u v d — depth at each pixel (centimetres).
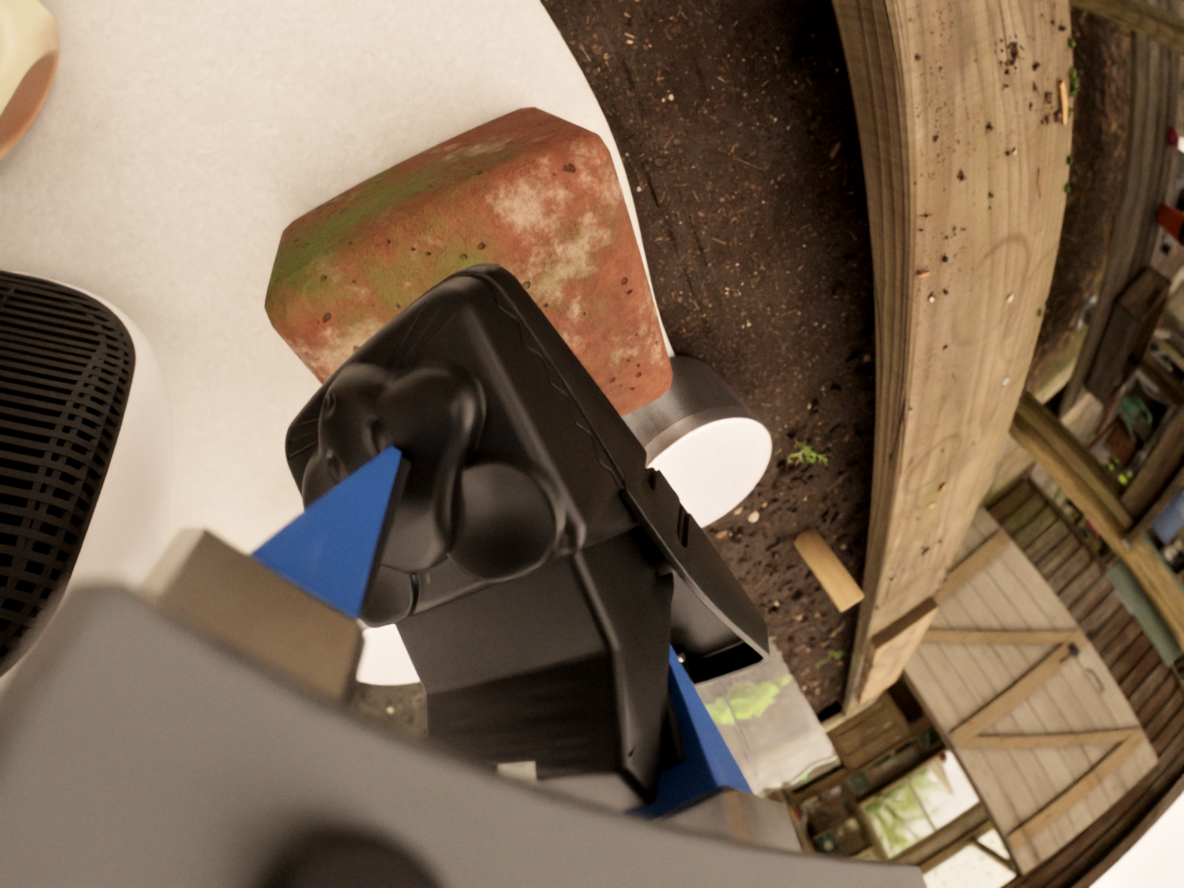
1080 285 143.8
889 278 20.1
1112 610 199.1
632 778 6.1
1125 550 122.9
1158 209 85.9
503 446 6.9
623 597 7.5
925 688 238.0
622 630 7.2
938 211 16.3
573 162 12.3
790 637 72.2
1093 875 125.1
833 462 40.6
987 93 13.0
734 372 29.5
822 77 18.2
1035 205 17.7
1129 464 297.2
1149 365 131.3
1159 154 69.8
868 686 93.0
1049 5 10.3
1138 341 122.4
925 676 240.8
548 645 7.4
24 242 12.6
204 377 19.2
